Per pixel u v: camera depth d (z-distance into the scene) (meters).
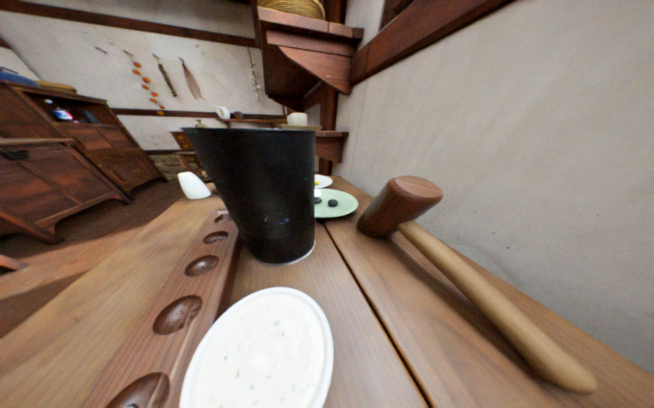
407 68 0.313
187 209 0.324
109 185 1.520
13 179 0.981
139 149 2.026
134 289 0.161
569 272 0.173
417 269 0.191
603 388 0.104
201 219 0.289
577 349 0.122
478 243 0.252
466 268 0.141
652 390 0.103
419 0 0.256
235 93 2.014
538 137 0.176
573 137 0.156
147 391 0.092
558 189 0.170
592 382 0.091
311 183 0.141
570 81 0.152
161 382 0.095
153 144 2.147
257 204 0.120
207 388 0.082
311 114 1.019
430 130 0.292
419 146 0.320
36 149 1.094
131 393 0.091
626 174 0.136
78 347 0.118
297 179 0.120
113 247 1.091
